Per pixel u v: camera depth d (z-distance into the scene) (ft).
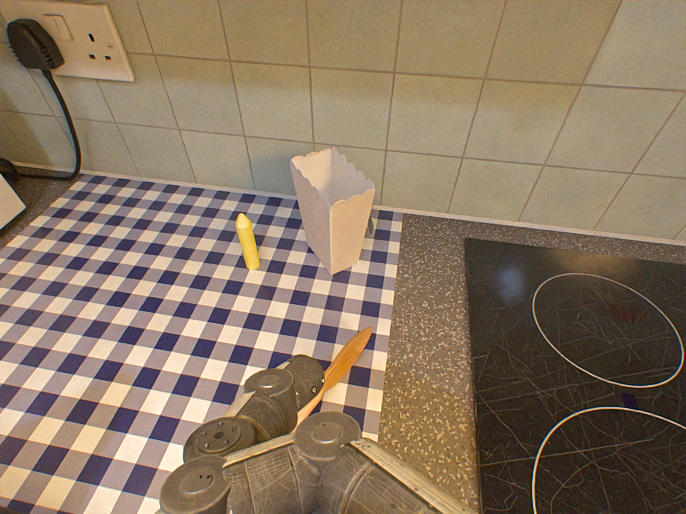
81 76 1.693
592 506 1.048
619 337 1.401
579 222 1.769
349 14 1.343
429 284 1.598
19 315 1.504
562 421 1.199
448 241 1.771
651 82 1.319
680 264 1.639
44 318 1.493
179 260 1.696
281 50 1.474
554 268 1.628
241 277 1.627
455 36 1.329
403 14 1.312
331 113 1.619
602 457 1.130
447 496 0.343
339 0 1.319
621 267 1.630
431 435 1.191
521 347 1.374
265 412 0.547
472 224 1.849
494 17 1.269
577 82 1.360
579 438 1.166
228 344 1.409
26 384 1.312
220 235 1.804
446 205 1.843
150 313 1.505
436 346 1.401
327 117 1.635
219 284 1.602
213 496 0.359
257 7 1.384
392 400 1.266
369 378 1.315
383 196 1.877
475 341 1.392
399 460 0.388
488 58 1.358
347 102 1.571
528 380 1.290
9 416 1.239
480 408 1.227
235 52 1.514
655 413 1.216
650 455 1.134
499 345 1.380
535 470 1.106
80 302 1.544
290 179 1.912
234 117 1.723
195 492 0.363
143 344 1.412
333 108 1.601
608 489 1.075
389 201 1.891
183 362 1.361
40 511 1.064
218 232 1.818
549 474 1.100
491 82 1.412
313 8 1.351
